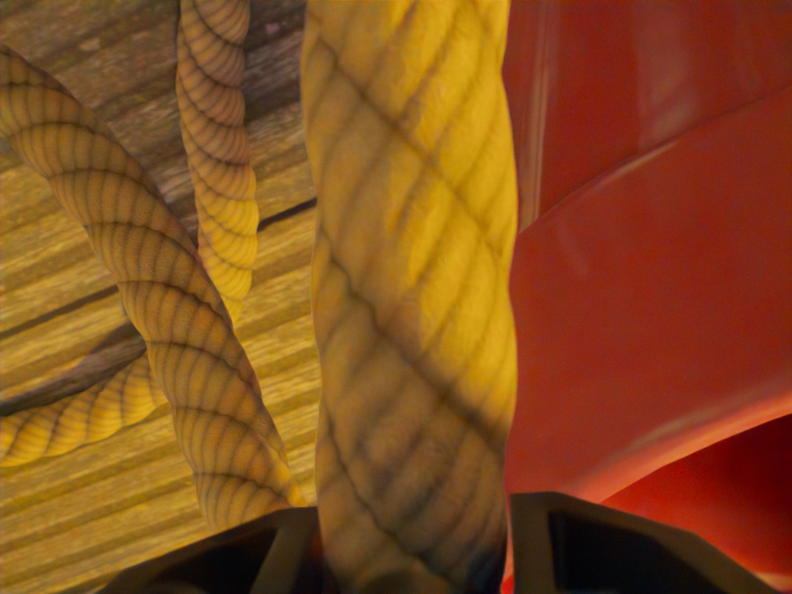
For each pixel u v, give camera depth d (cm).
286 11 31.3
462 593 10.9
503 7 10.1
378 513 10.5
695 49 21.4
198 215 34.7
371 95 9.7
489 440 10.4
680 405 18.2
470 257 9.9
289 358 41.1
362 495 10.5
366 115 9.7
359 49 9.7
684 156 19.5
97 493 46.1
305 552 10.9
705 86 21.0
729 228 18.7
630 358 18.9
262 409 21.8
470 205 9.9
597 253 19.8
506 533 11.0
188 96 31.5
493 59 9.9
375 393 10.1
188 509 47.2
